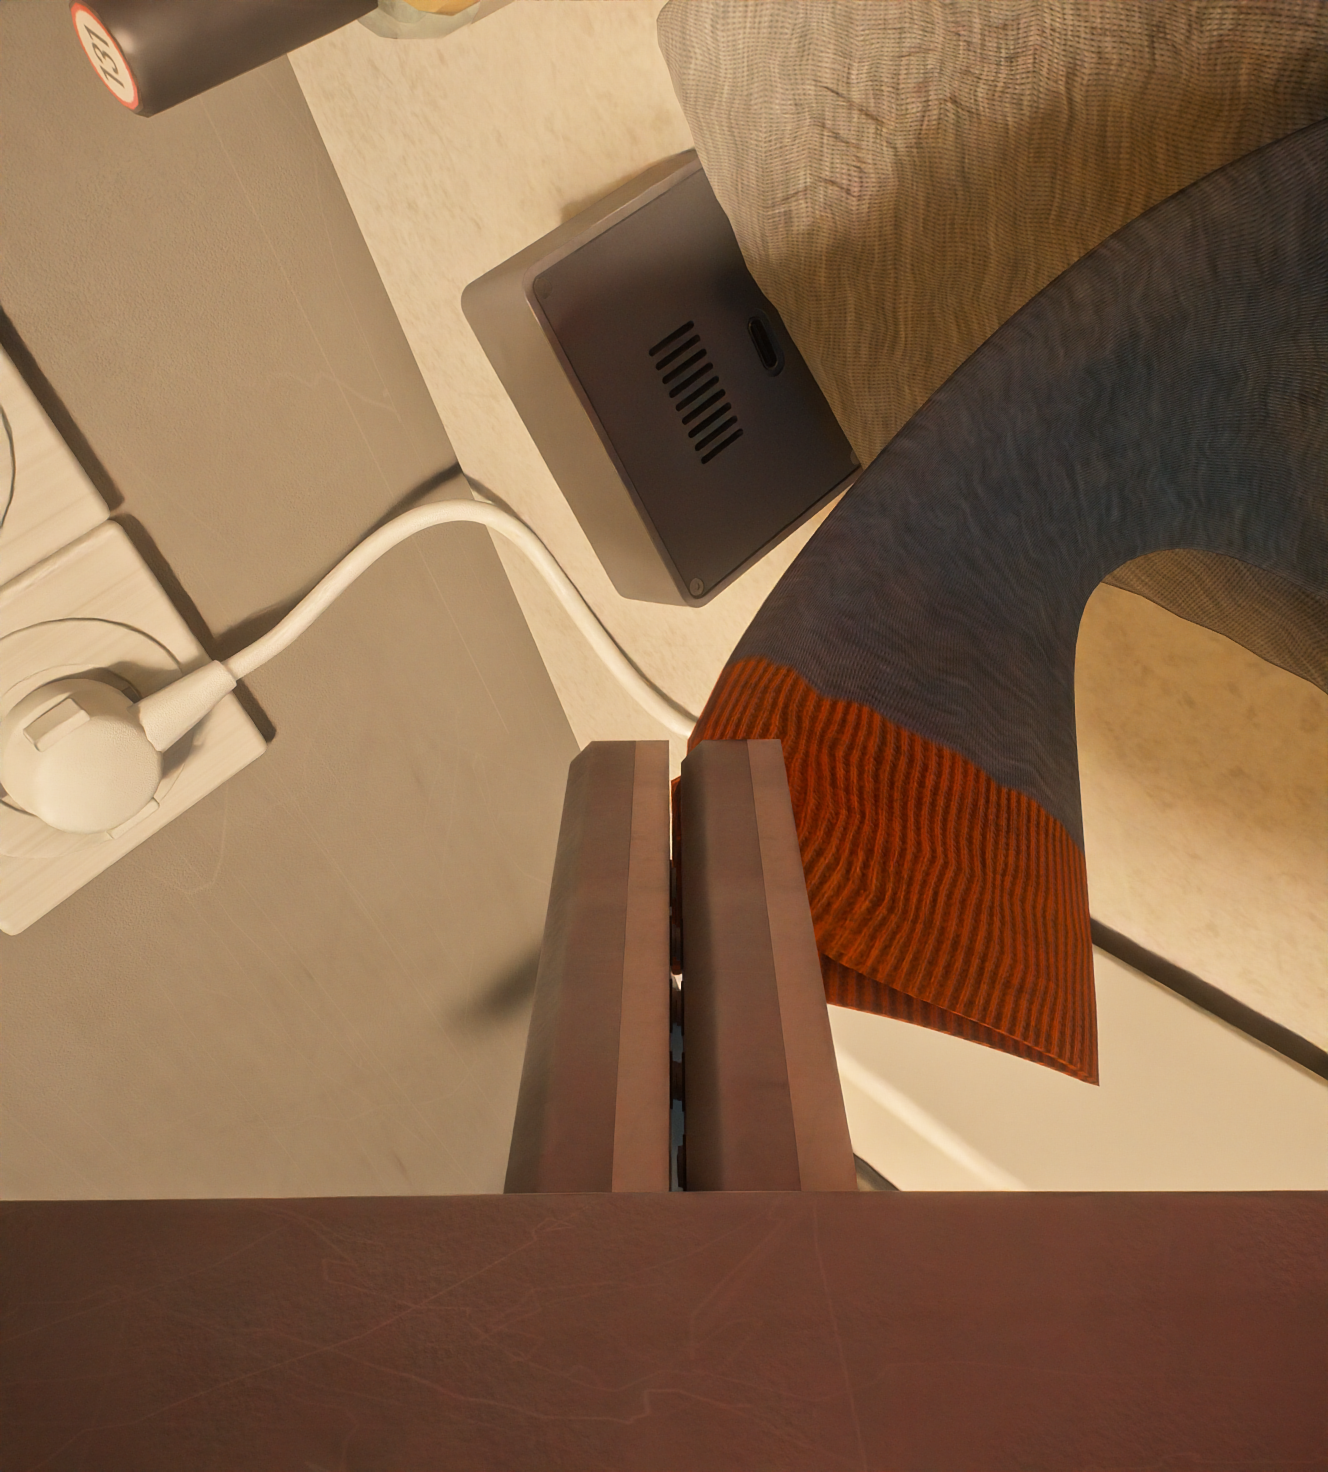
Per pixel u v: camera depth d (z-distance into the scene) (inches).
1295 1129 9.21
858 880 5.12
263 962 16.65
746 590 11.80
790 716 5.20
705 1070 3.05
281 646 13.71
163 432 13.07
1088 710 9.25
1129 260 4.83
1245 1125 9.31
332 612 15.22
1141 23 5.72
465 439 14.38
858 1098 10.51
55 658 12.87
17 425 11.85
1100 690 9.01
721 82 7.35
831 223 7.56
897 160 7.11
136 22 6.61
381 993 18.30
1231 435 6.09
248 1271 2.05
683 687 14.22
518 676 17.63
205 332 12.96
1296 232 4.88
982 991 5.42
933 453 5.07
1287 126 5.53
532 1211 2.13
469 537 16.13
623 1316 1.98
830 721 5.33
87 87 11.41
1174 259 4.92
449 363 13.46
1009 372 5.01
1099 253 4.74
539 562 14.49
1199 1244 2.08
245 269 12.98
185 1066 16.48
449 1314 1.98
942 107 6.75
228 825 15.45
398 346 14.44
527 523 14.57
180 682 13.21
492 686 17.38
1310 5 5.18
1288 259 4.99
